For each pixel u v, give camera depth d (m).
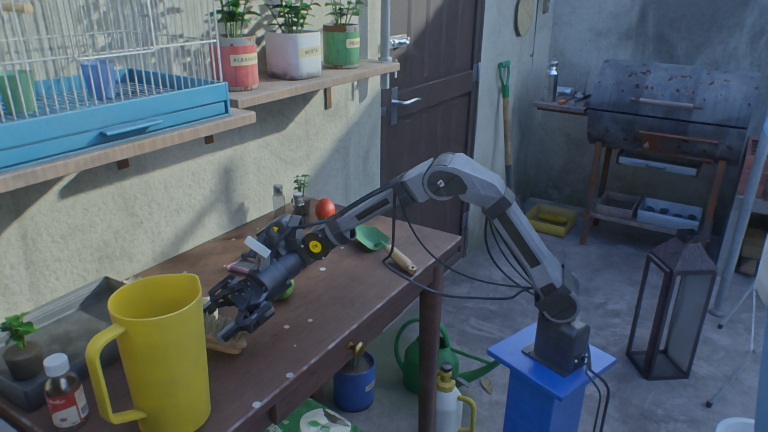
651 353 2.195
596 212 3.295
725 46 3.160
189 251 1.429
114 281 1.209
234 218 1.567
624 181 3.684
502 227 0.934
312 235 1.032
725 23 3.126
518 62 3.231
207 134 1.012
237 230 1.549
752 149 2.887
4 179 0.741
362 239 1.481
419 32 2.245
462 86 2.662
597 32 3.478
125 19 1.172
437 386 1.865
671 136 2.845
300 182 1.622
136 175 1.274
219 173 1.484
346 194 2.017
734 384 2.222
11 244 1.076
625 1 3.345
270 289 1.035
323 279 1.312
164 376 0.805
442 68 2.472
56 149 0.807
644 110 2.887
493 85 2.983
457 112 2.716
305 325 1.140
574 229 3.553
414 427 1.981
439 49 2.420
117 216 1.256
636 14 3.337
